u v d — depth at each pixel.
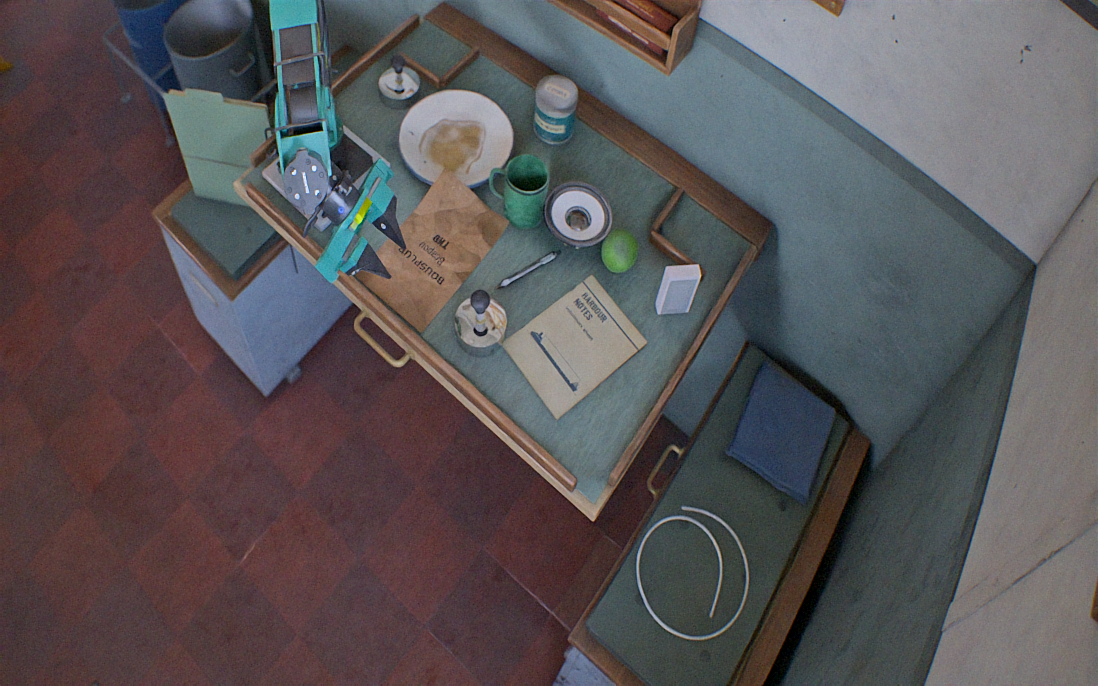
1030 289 0.963
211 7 2.306
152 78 2.331
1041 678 0.468
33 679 1.622
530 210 1.318
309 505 1.882
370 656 1.697
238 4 2.290
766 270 1.461
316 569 1.800
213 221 1.726
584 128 1.491
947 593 0.757
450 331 1.253
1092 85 0.782
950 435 1.073
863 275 1.281
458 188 1.380
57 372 2.062
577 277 1.308
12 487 1.876
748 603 1.290
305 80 1.003
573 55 1.518
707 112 1.352
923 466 1.147
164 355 2.096
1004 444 0.811
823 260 1.336
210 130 1.584
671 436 1.982
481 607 1.759
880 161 1.125
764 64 1.196
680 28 1.187
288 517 1.865
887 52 1.015
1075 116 0.824
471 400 1.181
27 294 2.202
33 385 2.038
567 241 1.285
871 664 0.897
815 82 1.144
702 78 1.316
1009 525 0.682
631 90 1.460
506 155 1.427
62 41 2.854
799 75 1.160
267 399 2.030
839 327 1.392
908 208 1.133
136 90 2.672
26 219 2.360
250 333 1.811
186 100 1.532
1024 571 0.589
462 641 1.718
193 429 1.982
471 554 1.824
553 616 1.748
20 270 2.250
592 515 1.103
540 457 1.119
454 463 1.944
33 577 1.753
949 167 1.033
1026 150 0.913
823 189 1.250
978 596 0.668
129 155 2.498
